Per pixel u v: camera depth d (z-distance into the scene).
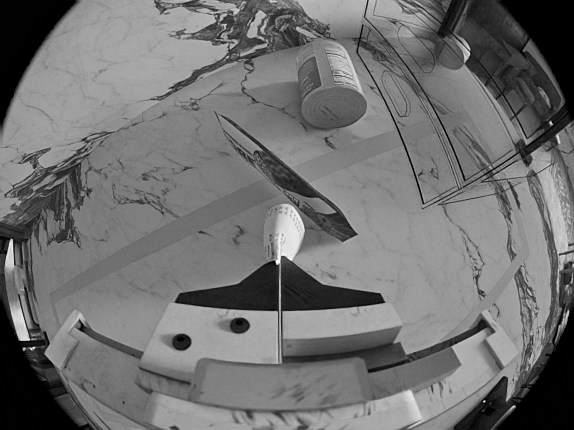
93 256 0.226
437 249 0.211
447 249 0.210
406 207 0.225
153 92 0.263
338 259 0.215
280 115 0.261
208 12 0.179
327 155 0.244
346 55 0.206
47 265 0.224
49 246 0.235
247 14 0.208
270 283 0.083
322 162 0.242
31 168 0.166
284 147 0.249
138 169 0.255
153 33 0.167
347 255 0.216
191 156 0.253
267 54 0.299
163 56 0.213
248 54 0.286
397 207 0.226
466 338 0.053
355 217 0.225
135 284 0.215
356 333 0.052
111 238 0.232
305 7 0.222
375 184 0.233
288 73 0.283
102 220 0.239
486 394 0.132
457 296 0.194
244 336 0.051
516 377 0.118
